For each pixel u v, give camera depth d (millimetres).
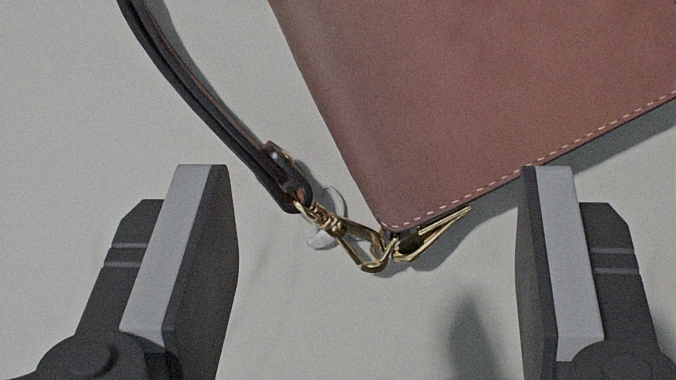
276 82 277
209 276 139
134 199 281
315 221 283
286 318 304
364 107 264
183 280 127
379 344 314
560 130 276
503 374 327
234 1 267
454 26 259
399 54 259
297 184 289
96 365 112
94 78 267
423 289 310
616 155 307
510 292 316
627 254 134
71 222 280
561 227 132
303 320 305
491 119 271
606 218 140
